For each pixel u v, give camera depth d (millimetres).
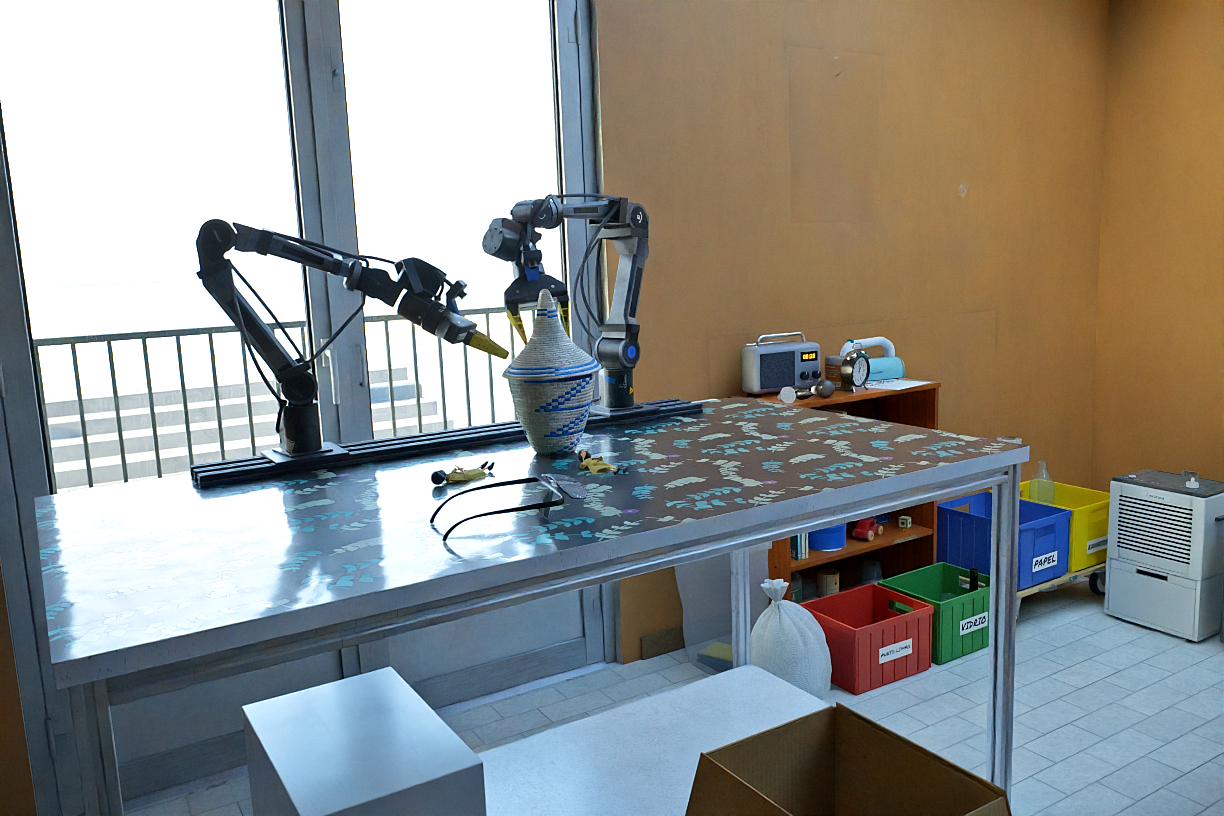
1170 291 3781
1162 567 3006
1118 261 3946
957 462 1577
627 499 1419
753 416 2066
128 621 1005
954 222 3524
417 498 1473
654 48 2772
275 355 1669
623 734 2080
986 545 3128
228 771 2409
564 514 1351
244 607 1033
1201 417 3735
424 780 1334
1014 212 3695
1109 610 3177
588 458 1650
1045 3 3650
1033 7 3617
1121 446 4027
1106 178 3949
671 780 1893
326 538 1279
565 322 1770
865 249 3304
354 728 1490
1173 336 3791
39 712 2169
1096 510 3235
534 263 1753
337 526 1335
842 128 3185
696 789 1120
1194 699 2609
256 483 1616
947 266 3531
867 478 1489
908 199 3385
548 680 2863
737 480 1508
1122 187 3897
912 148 3367
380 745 1435
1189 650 2913
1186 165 3675
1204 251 3655
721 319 3012
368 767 1374
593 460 1633
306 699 1596
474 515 1238
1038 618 3199
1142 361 3909
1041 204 3775
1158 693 2650
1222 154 3562
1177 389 3802
